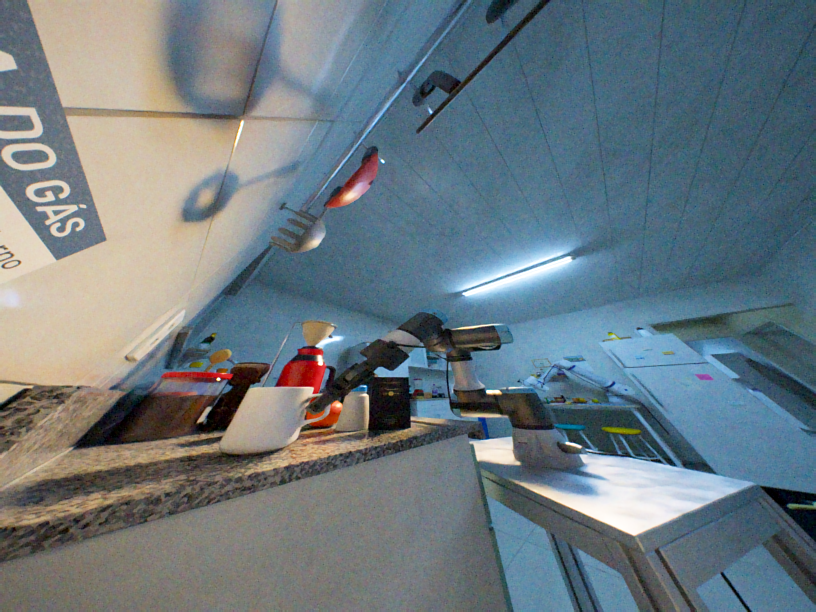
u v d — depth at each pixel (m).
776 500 0.907
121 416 0.539
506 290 2.529
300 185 0.427
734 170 1.176
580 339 2.999
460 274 2.164
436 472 0.288
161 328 0.293
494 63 0.774
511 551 0.911
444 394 2.797
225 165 0.134
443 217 1.453
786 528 0.256
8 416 0.117
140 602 0.114
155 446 0.265
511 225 1.535
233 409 0.442
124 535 0.122
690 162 1.129
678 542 0.205
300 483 0.187
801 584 0.240
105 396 0.213
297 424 0.251
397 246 1.731
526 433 0.428
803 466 1.305
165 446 0.263
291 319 2.265
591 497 0.266
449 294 2.603
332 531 0.182
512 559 0.868
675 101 0.887
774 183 1.256
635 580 0.188
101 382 0.254
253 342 1.873
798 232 1.650
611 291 2.610
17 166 0.051
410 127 0.956
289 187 0.350
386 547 0.201
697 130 0.989
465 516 0.278
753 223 1.563
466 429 0.379
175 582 0.123
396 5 0.178
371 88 0.329
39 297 0.087
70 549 0.110
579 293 2.647
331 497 0.195
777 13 0.682
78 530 0.112
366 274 2.129
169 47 0.062
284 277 2.154
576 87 0.840
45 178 0.057
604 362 2.682
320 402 0.265
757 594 0.702
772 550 0.259
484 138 1.004
